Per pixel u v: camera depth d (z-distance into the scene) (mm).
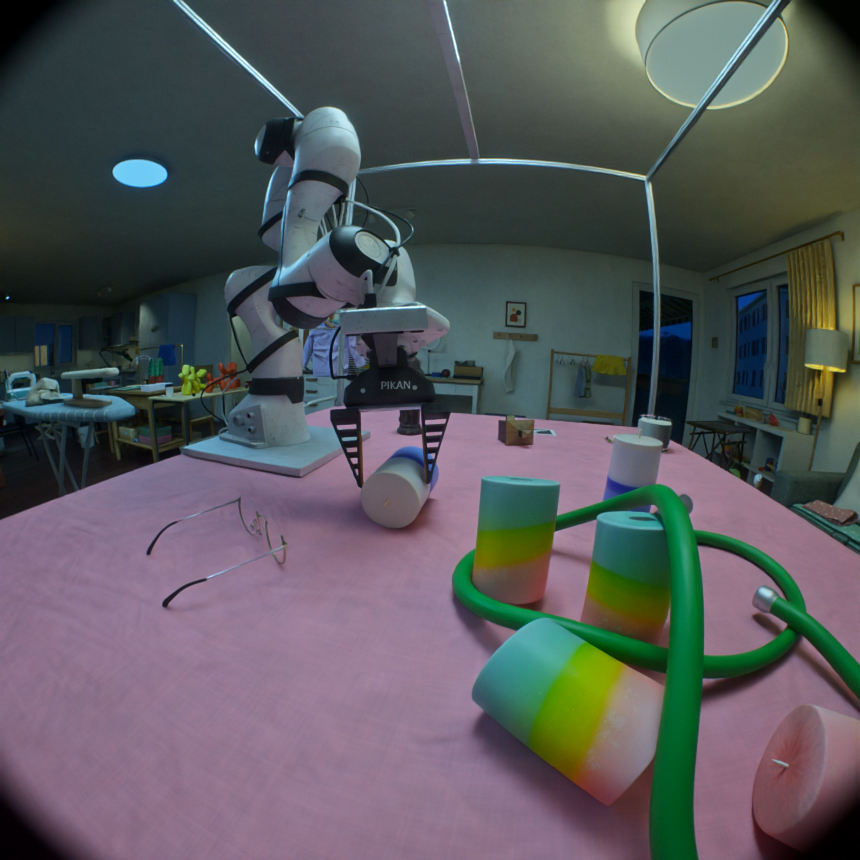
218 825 65
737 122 803
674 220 2159
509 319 3898
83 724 81
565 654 138
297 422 709
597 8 522
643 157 1441
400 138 1659
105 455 2766
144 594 214
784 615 155
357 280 399
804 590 196
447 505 485
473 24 711
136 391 2391
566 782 104
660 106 942
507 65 942
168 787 73
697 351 3441
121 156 1132
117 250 2599
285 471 564
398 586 297
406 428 911
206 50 654
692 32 390
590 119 1233
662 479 593
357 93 1181
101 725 87
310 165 403
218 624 210
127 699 112
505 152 1762
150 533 313
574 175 1909
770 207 1333
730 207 1591
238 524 378
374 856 68
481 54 889
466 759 127
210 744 108
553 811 88
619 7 490
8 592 134
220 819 69
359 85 1115
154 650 161
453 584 278
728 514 411
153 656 155
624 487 416
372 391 425
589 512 331
